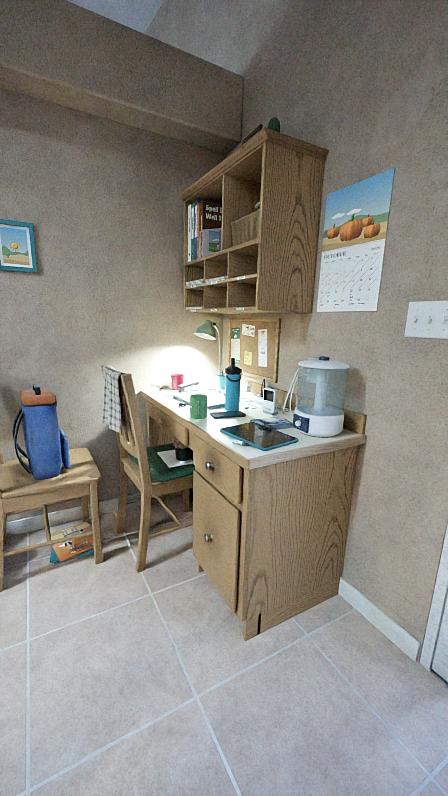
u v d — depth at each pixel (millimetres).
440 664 1163
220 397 1820
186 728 1007
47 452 1516
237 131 1830
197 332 1969
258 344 1876
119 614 1389
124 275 1866
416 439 1150
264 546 1223
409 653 1235
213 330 1986
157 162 1823
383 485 1279
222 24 1915
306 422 1266
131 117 1655
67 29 1399
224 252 1557
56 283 1718
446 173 996
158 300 1986
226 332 2194
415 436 1152
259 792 874
